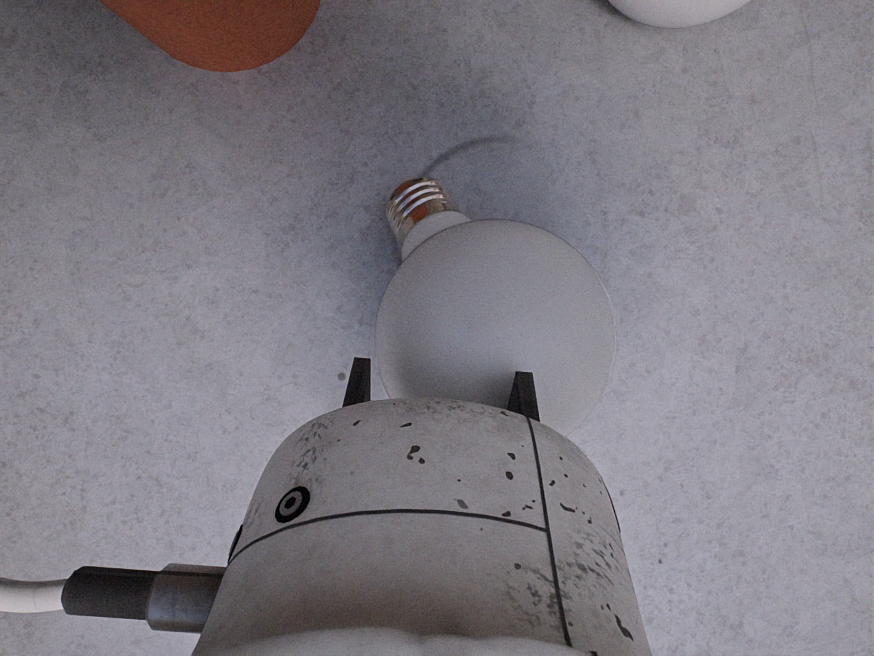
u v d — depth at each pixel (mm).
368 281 221
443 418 100
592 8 226
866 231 231
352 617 70
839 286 230
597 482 105
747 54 229
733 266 228
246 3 175
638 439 225
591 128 226
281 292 219
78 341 215
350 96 221
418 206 194
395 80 222
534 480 93
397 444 94
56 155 216
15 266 214
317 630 60
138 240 217
